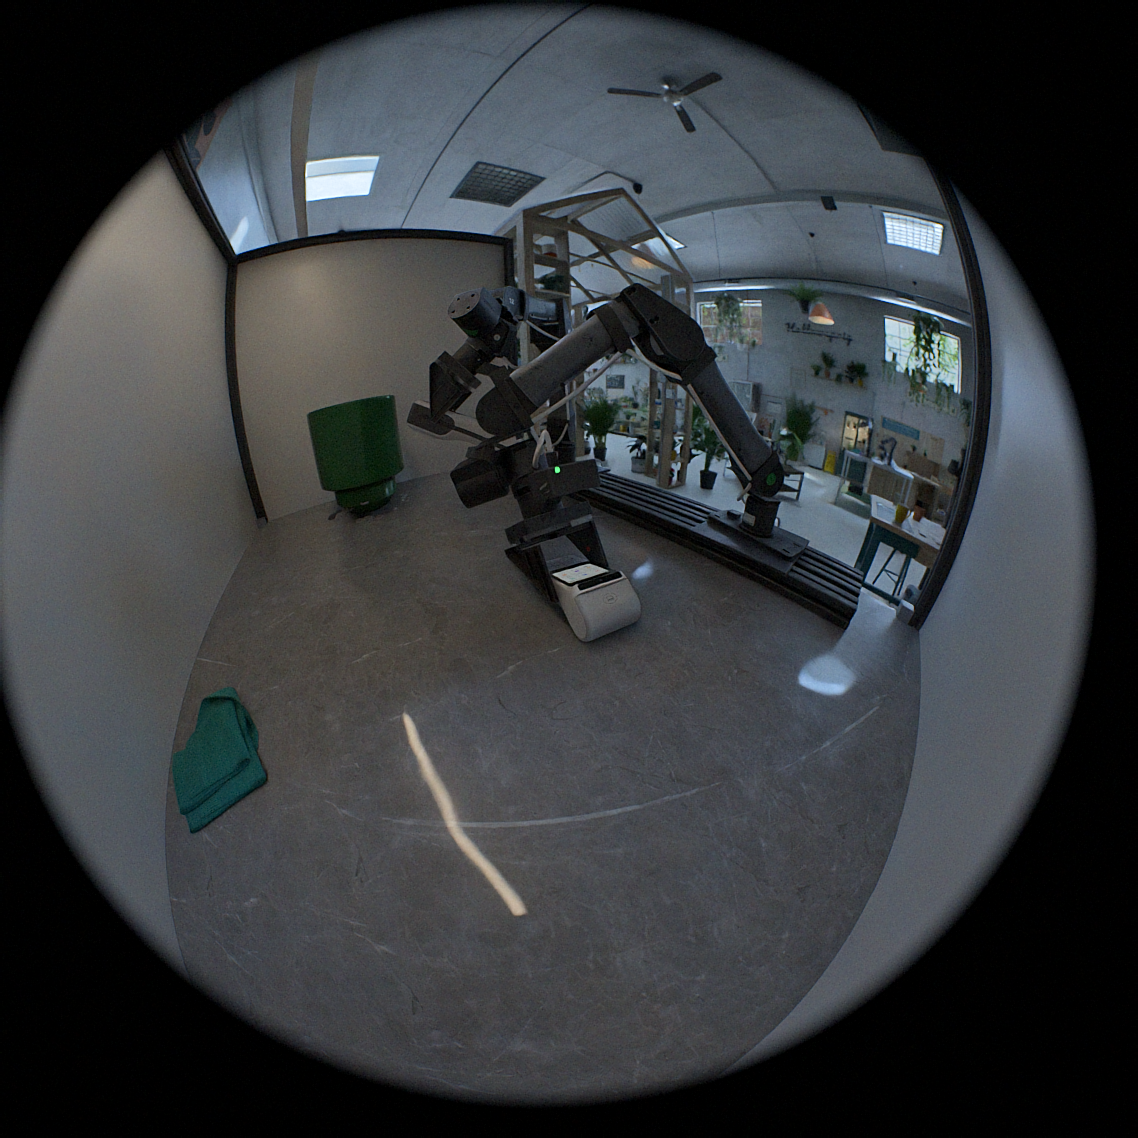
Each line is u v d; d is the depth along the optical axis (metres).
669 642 0.347
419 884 0.128
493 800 0.198
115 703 0.084
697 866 0.132
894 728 0.162
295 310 0.583
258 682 0.274
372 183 1.983
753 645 0.324
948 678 0.125
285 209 1.675
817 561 0.420
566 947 0.090
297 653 0.328
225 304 0.406
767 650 0.313
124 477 0.157
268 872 0.094
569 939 0.096
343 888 0.109
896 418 3.715
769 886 0.096
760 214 2.387
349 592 0.454
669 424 3.452
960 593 0.155
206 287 0.272
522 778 0.216
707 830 0.156
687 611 0.393
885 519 1.077
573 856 0.155
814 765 0.174
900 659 0.235
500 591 0.453
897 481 3.004
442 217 3.593
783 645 0.315
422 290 0.781
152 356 0.169
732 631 0.350
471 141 1.556
